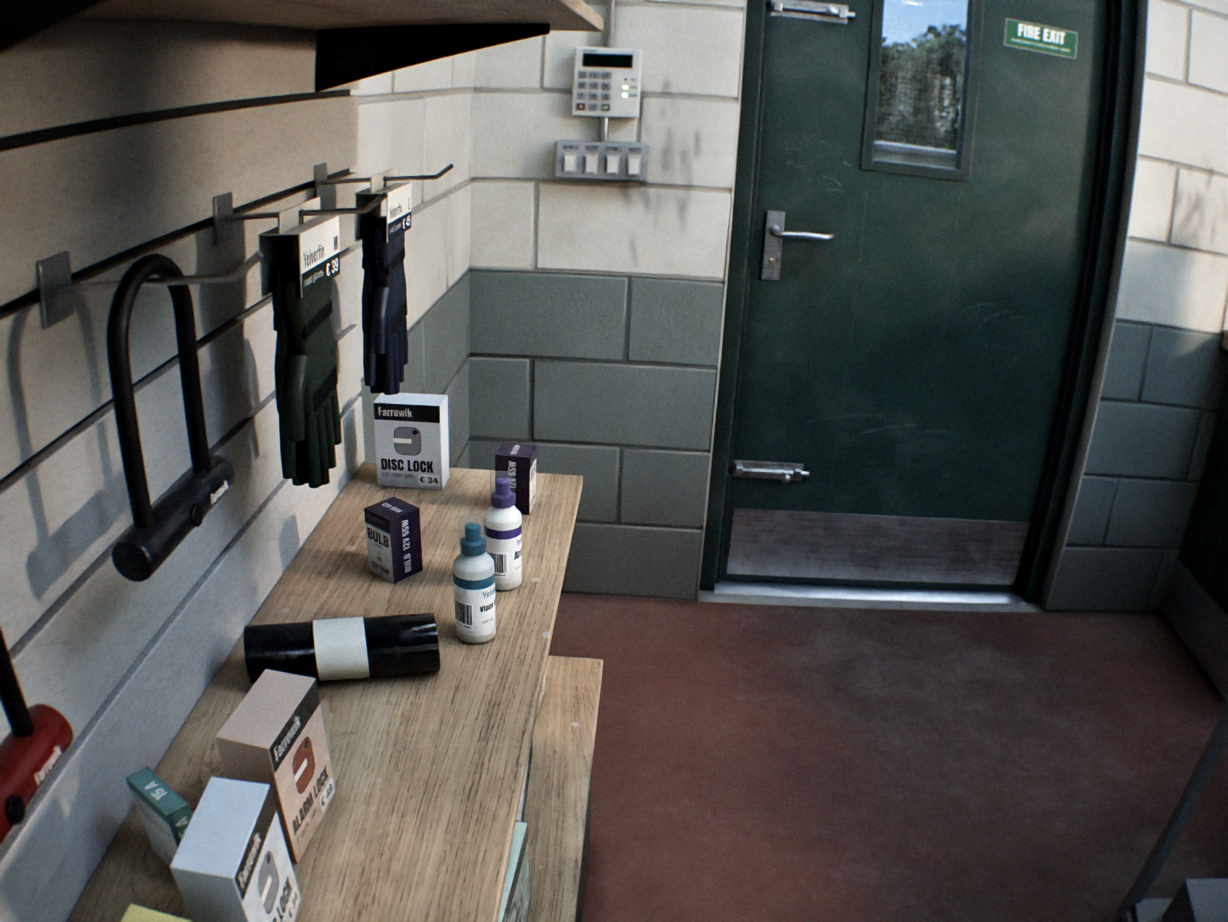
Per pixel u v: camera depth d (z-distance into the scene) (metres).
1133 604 2.615
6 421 0.546
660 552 2.583
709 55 2.063
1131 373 2.327
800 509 2.645
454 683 0.942
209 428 0.889
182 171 0.765
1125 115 2.107
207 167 0.815
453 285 2.133
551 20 0.953
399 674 0.948
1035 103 2.166
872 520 2.650
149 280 0.584
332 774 0.764
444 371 2.097
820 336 2.445
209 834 0.548
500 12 0.833
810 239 2.278
